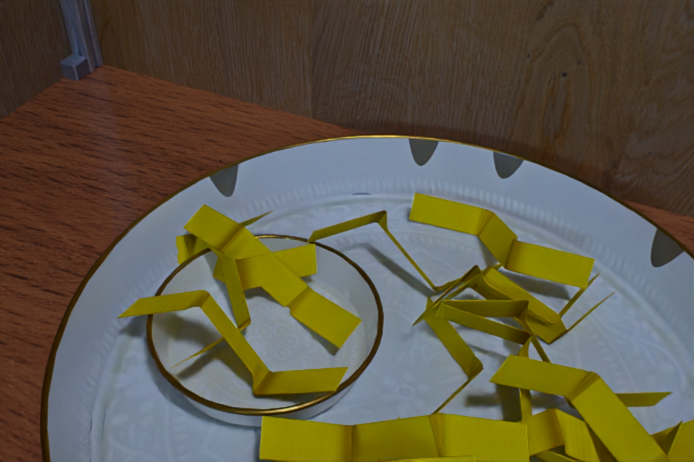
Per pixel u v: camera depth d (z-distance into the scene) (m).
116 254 0.434
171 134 0.614
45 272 0.482
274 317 0.454
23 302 0.461
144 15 0.643
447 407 0.410
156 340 0.410
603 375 0.433
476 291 0.453
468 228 0.525
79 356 0.392
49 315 0.454
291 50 0.604
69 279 0.478
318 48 0.593
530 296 0.440
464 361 0.426
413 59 0.564
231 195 0.507
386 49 0.568
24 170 0.567
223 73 0.649
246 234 0.438
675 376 0.434
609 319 0.468
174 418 0.398
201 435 0.390
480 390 0.420
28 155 0.583
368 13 0.554
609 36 0.493
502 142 0.580
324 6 0.566
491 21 0.520
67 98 0.652
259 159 0.510
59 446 0.340
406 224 0.533
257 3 0.588
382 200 0.554
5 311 0.455
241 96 0.658
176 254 0.484
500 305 0.425
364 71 0.589
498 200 0.541
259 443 0.388
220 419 0.393
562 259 0.456
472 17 0.523
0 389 0.410
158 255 0.470
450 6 0.525
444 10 0.528
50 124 0.619
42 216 0.526
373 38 0.566
